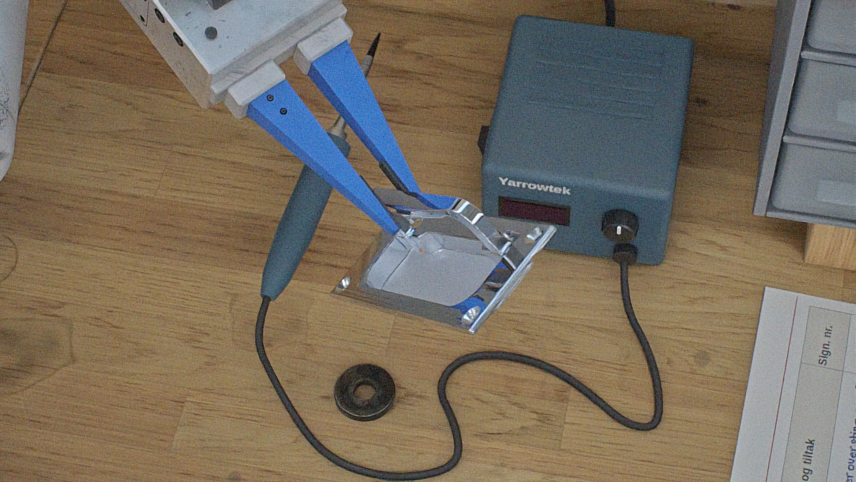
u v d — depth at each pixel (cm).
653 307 112.0
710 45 122.8
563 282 113.2
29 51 125.2
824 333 110.5
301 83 123.0
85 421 108.1
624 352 110.2
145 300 113.0
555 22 114.3
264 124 84.4
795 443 106.1
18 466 106.4
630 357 110.0
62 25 126.5
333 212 116.7
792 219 108.2
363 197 83.6
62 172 119.0
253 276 113.9
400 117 121.1
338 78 85.1
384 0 125.8
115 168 119.1
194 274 114.1
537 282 113.3
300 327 111.7
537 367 109.5
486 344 110.7
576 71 111.9
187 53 83.1
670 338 110.7
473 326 75.9
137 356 110.7
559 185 107.5
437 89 122.5
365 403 107.8
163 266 114.5
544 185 107.8
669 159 107.8
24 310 112.8
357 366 109.3
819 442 106.1
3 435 107.6
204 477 105.8
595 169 107.5
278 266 108.6
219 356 110.6
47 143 120.4
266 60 84.5
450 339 111.0
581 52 112.6
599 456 106.1
